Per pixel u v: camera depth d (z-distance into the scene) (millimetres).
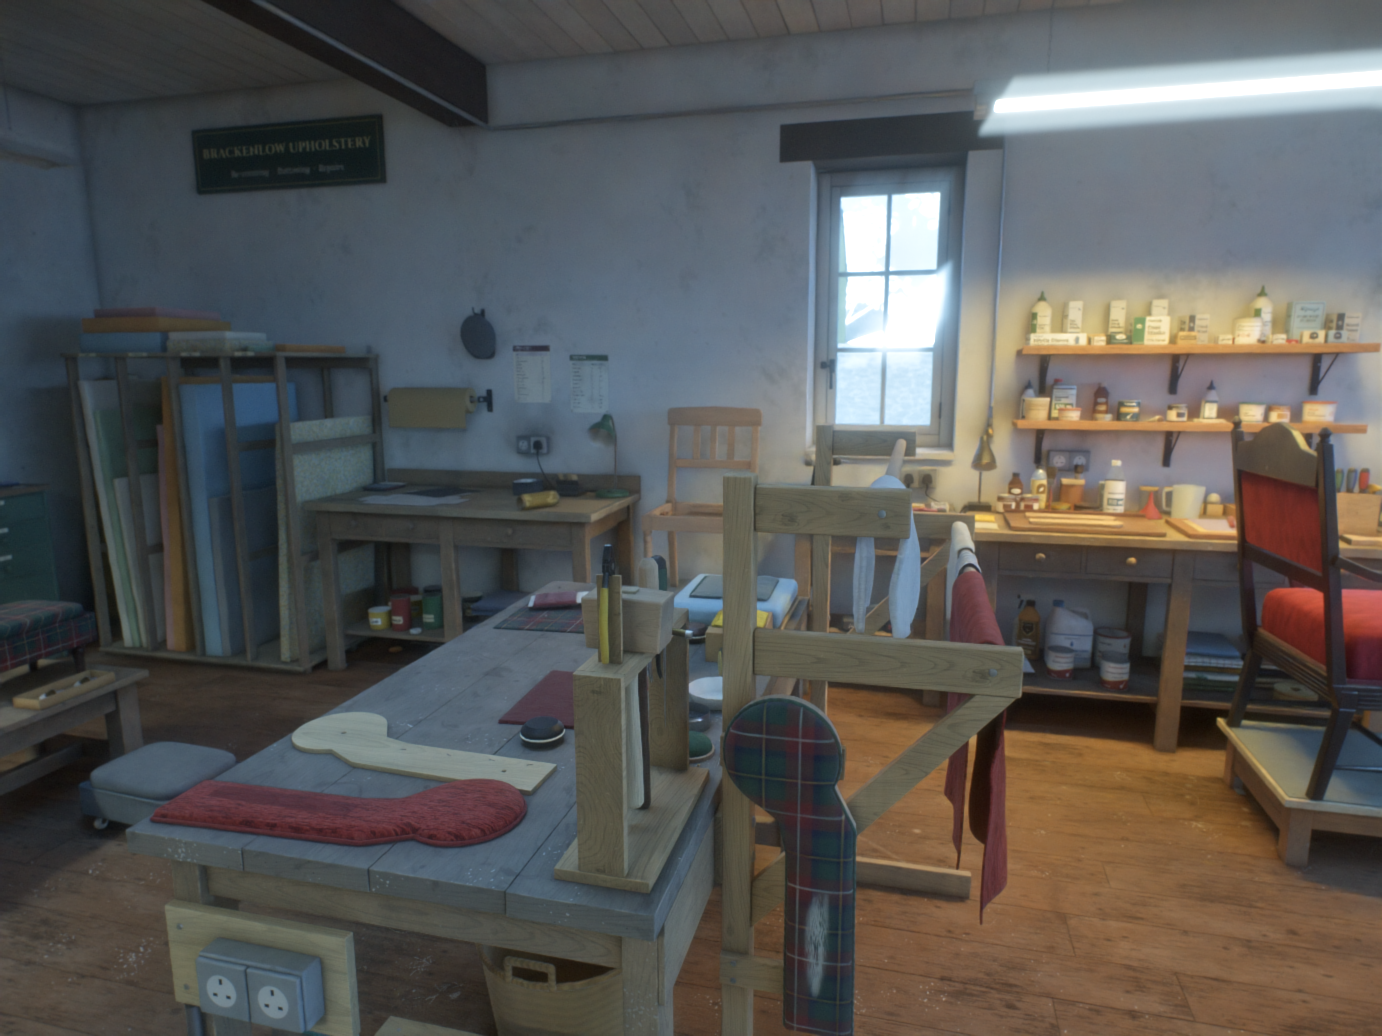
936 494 4082
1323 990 2087
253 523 4493
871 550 1417
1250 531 2881
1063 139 3703
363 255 4629
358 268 4649
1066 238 3763
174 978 1285
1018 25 3675
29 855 2679
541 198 4329
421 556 4847
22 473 4716
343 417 4527
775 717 1221
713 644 1913
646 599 1119
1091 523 3353
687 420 4131
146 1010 2031
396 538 4093
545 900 1069
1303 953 2219
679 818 1226
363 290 4663
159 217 4912
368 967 2176
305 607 4359
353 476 4618
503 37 3925
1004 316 3878
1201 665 3497
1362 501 3266
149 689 4062
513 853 1168
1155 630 3937
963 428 4002
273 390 4663
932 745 1241
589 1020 1809
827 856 1234
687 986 2106
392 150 4487
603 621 1057
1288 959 2196
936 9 3629
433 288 4558
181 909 1258
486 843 1193
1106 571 3321
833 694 3980
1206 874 2565
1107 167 3679
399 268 4588
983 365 3935
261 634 4572
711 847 1323
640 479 4443
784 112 3970
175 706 3857
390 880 1128
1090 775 3186
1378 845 2717
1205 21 3505
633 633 1126
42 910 2407
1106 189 3693
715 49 4001
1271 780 2667
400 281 4599
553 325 4424
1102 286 3759
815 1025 1285
